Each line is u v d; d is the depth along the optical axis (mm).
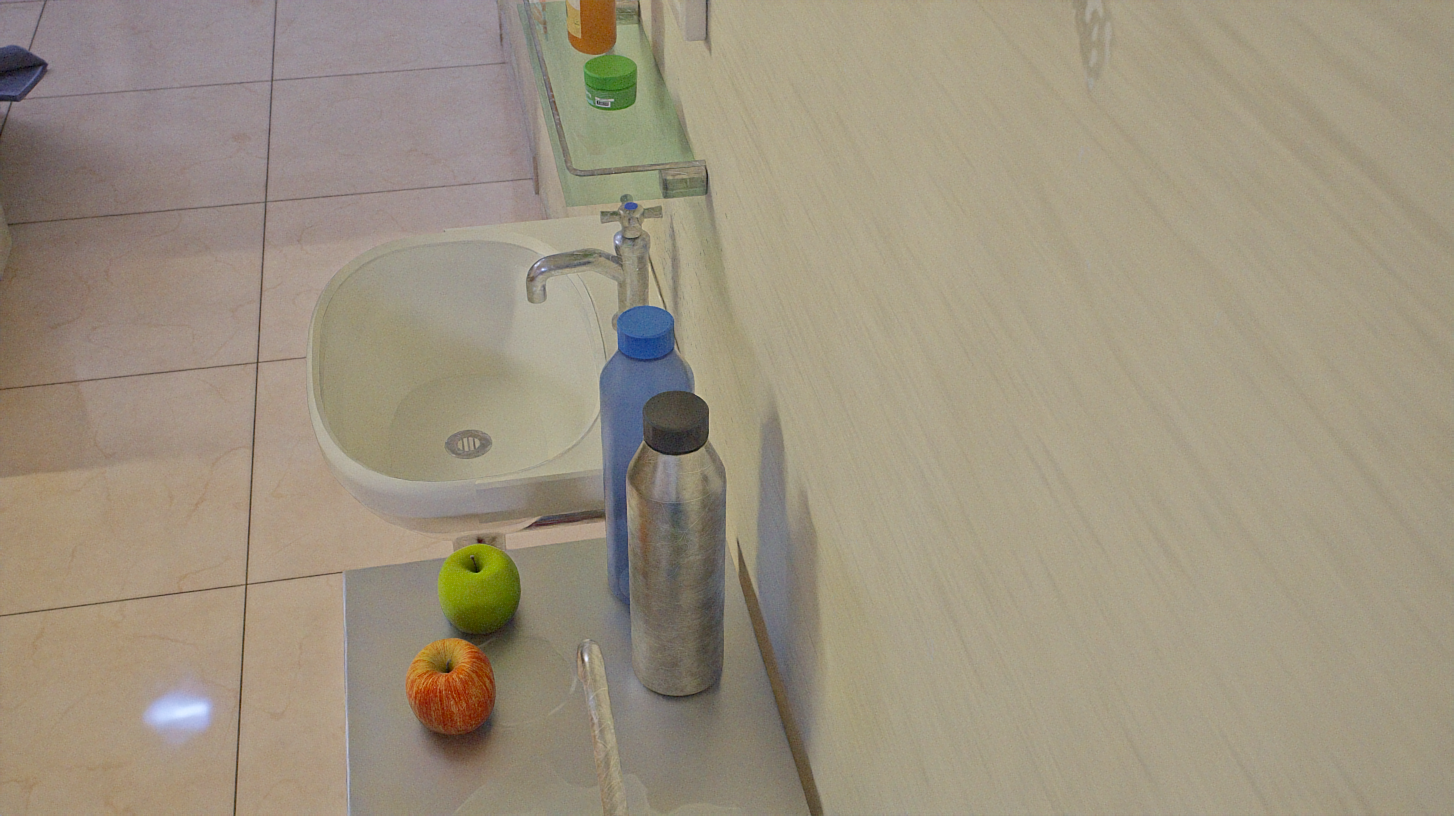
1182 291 512
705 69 1311
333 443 1499
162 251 3270
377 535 2582
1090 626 621
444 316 1818
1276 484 467
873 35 823
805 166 1003
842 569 1027
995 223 675
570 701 1244
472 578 1270
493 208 3429
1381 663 423
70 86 3871
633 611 1218
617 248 1595
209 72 3944
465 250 1816
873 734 994
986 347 704
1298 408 450
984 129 676
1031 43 614
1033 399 654
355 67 3979
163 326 3052
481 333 1821
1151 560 559
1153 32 512
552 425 1719
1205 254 494
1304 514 453
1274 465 467
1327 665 450
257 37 4113
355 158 3600
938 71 727
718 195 1317
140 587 2477
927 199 764
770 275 1147
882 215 844
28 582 2483
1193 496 521
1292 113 435
